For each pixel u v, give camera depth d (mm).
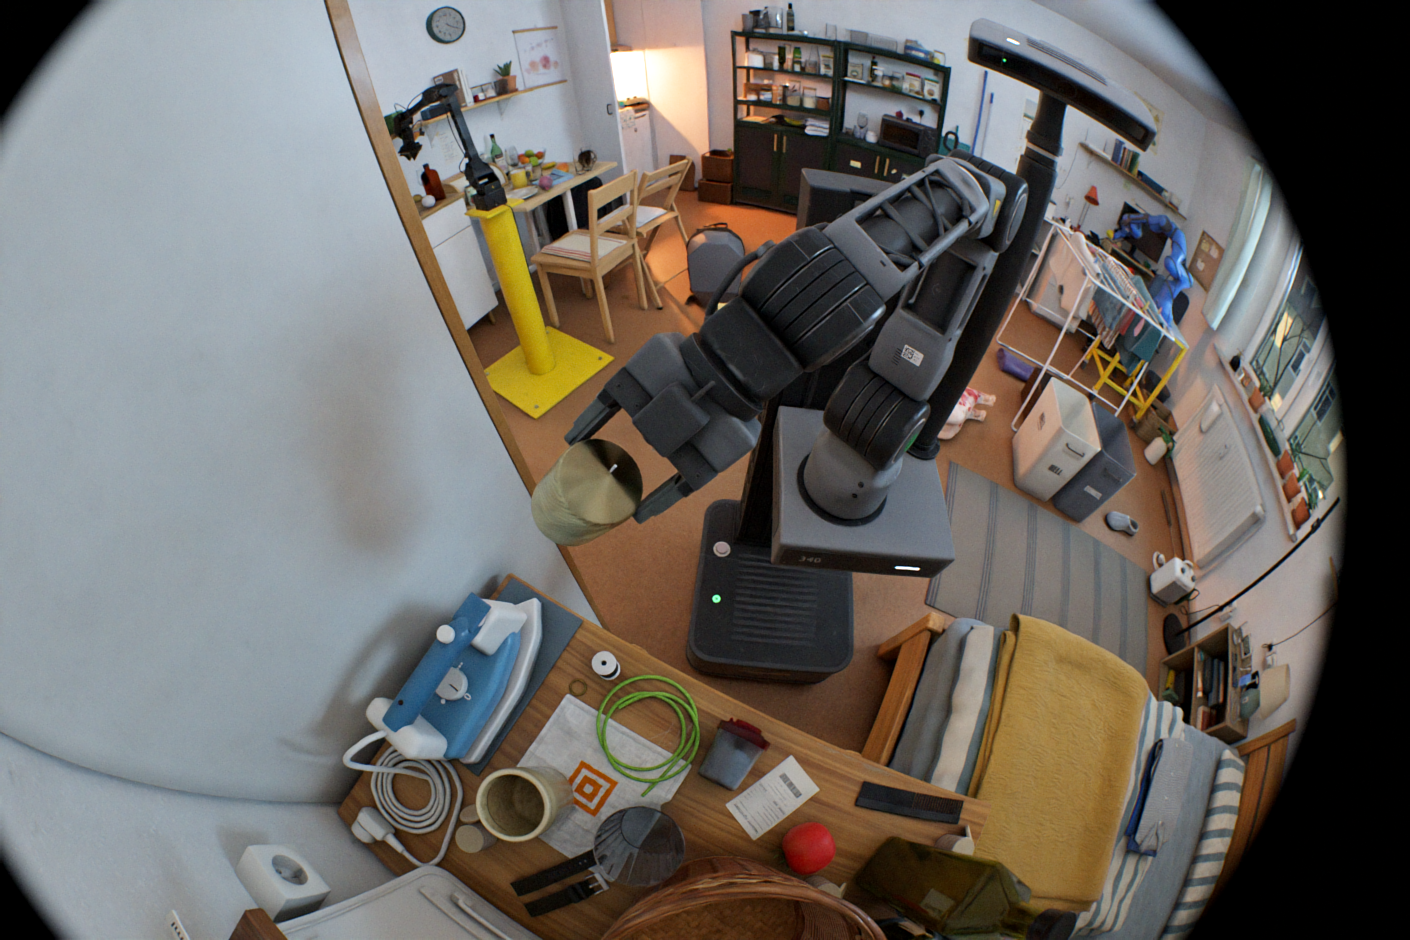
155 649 194
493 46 1593
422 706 377
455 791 432
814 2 1580
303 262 225
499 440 507
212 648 247
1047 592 1169
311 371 270
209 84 92
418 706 373
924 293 389
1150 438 1385
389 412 353
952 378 531
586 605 999
